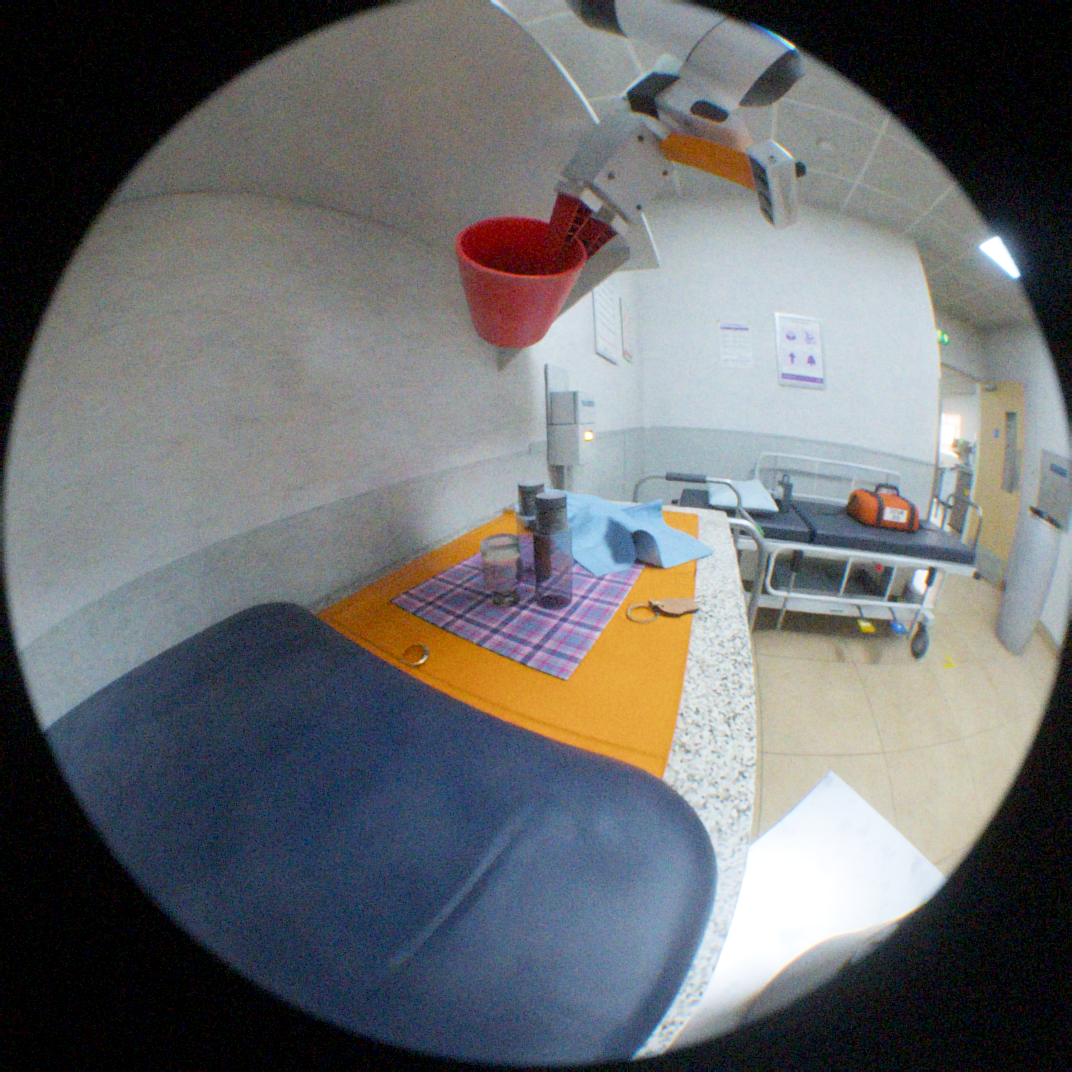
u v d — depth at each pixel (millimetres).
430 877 58
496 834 77
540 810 87
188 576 177
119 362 80
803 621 1476
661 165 158
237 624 181
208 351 163
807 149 453
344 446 328
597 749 151
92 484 78
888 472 1244
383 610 291
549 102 113
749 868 143
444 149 167
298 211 180
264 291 193
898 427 1192
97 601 82
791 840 151
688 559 367
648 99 90
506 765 107
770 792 658
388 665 169
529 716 177
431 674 212
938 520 2679
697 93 72
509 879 61
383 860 61
